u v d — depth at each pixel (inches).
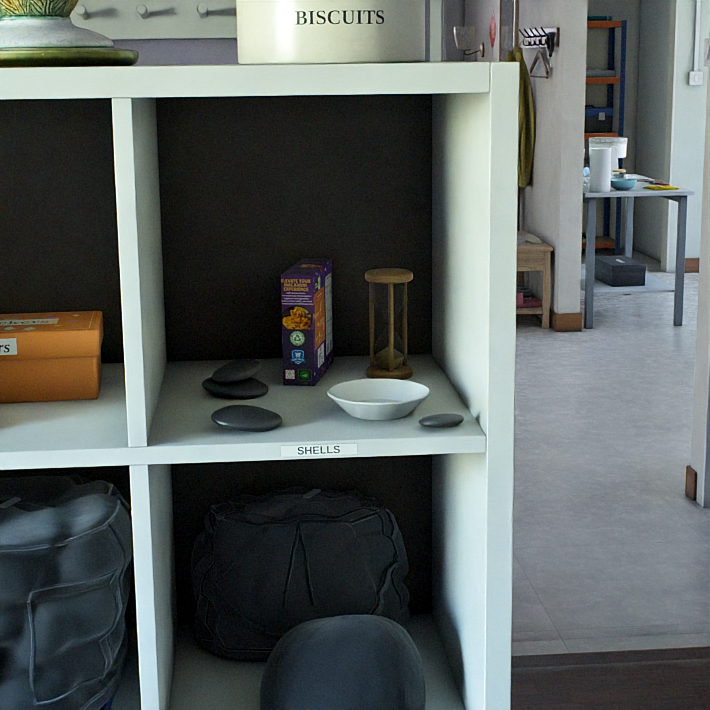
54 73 48.71
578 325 287.21
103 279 65.60
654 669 129.14
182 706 60.88
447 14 392.02
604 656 132.06
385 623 59.20
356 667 57.32
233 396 58.80
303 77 49.50
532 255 287.45
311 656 57.81
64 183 64.48
